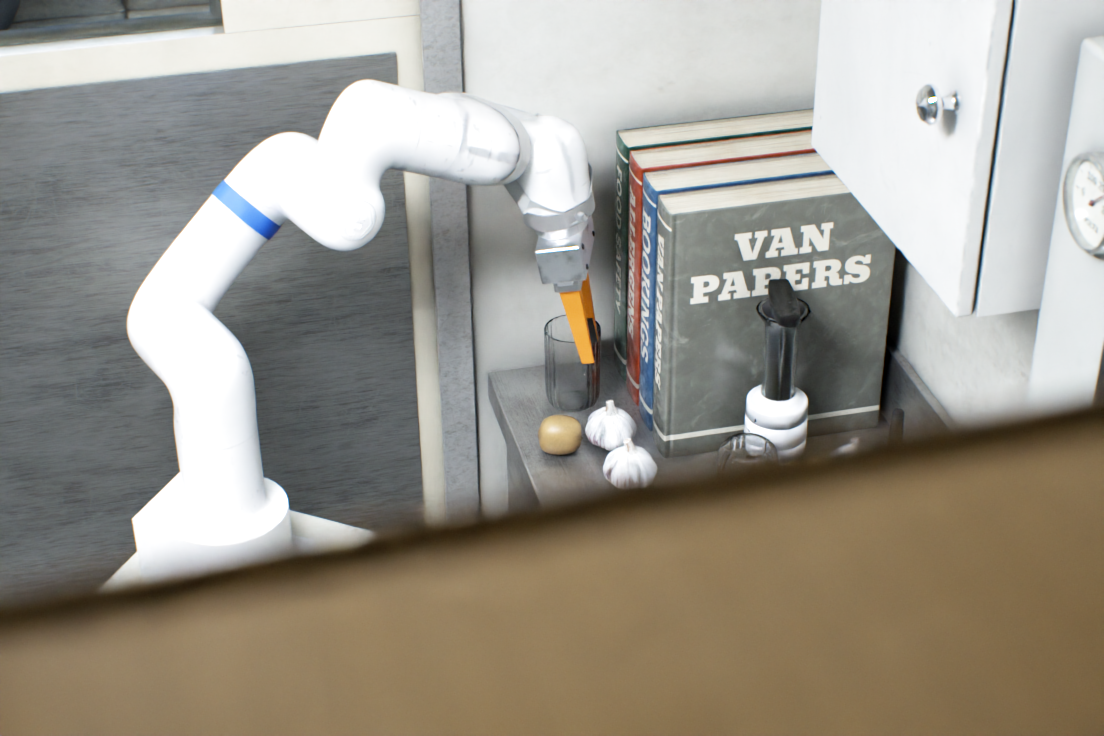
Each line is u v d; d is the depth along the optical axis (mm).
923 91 1520
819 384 2102
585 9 2048
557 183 1890
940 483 198
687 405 2073
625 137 2104
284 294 2147
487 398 2291
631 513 194
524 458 2108
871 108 1715
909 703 168
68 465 2199
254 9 1961
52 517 2232
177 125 2006
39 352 2111
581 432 2152
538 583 184
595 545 189
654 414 2111
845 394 2119
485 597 182
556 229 1922
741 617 179
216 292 1867
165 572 184
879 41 1675
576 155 1891
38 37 1953
